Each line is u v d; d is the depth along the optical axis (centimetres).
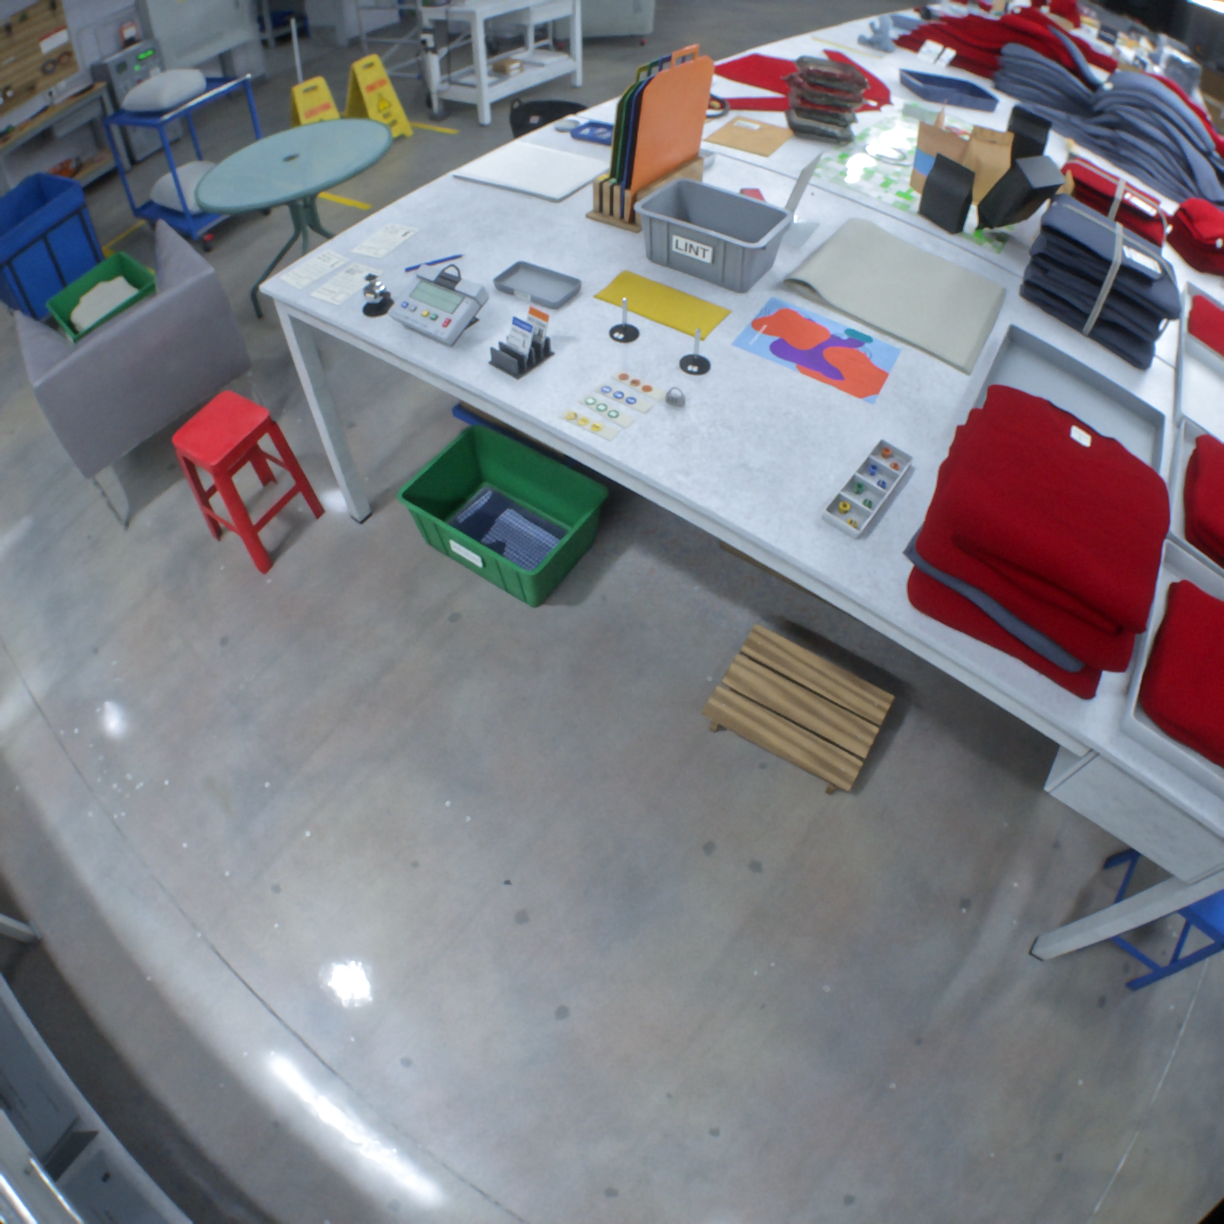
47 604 218.5
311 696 201.4
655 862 177.2
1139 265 130.8
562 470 216.4
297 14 331.8
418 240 167.2
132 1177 107.2
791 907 170.0
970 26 262.8
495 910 170.6
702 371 137.2
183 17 401.0
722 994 158.8
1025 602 95.8
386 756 192.2
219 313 210.9
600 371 137.9
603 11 486.3
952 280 159.4
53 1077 117.7
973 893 168.7
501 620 214.7
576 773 190.1
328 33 574.1
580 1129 141.0
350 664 207.0
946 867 173.1
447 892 172.8
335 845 178.5
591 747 193.9
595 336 143.9
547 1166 135.7
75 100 356.4
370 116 380.0
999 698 107.6
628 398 133.5
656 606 216.9
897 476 122.3
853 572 113.1
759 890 172.7
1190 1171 111.4
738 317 147.8
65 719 194.9
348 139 245.3
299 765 190.2
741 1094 144.9
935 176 167.9
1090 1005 147.7
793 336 144.6
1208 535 110.3
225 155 425.2
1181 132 199.9
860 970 160.2
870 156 200.6
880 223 174.4
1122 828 105.8
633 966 163.2
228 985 156.2
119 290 289.9
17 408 280.7
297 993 156.8
